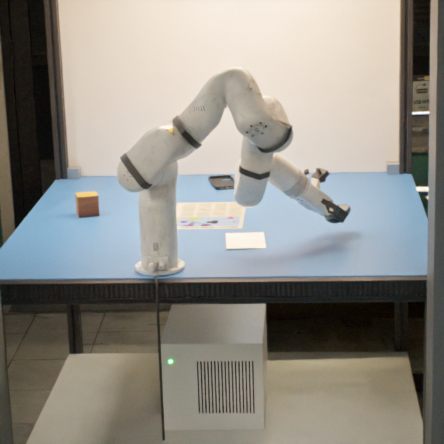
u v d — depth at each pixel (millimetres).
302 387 4004
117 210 3786
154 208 3123
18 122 5898
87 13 4087
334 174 4154
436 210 2824
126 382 4086
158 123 4170
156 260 3155
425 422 3084
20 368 4857
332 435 3657
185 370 3670
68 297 3136
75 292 3135
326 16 4045
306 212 3700
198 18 4070
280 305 4969
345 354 4267
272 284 3100
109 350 5015
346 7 4034
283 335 4813
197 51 4099
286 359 4239
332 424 3729
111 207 3823
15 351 5036
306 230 3514
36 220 3702
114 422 3788
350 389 3977
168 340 3678
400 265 3178
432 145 2841
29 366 4874
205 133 3023
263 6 4048
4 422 3057
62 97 4129
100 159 4214
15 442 4218
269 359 4243
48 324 5330
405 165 4128
